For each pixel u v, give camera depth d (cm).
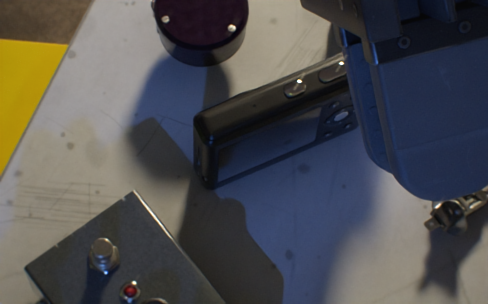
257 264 65.0
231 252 65.2
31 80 78.7
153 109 68.2
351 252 65.5
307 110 62.5
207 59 66.7
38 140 67.3
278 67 69.5
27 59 79.3
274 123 62.0
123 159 67.0
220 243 65.4
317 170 67.2
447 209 65.0
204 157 62.6
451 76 40.6
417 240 65.9
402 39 39.9
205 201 66.3
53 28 155.5
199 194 66.4
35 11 156.4
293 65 69.6
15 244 65.0
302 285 64.7
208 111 61.5
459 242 65.9
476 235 66.1
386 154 44.5
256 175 67.0
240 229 65.7
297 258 65.3
